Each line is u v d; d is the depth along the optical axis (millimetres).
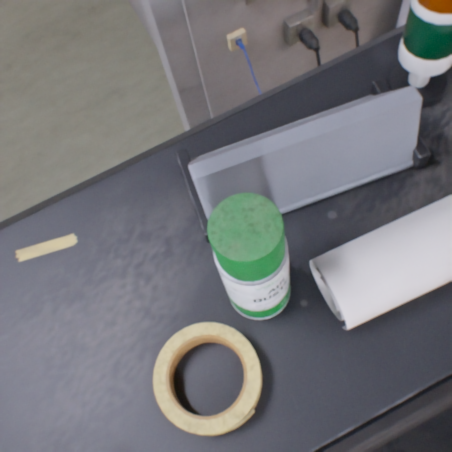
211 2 1623
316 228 589
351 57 688
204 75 1878
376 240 515
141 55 2653
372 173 596
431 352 516
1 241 636
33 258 620
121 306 580
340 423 499
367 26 2080
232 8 1682
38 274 610
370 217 587
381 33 2161
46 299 595
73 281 600
